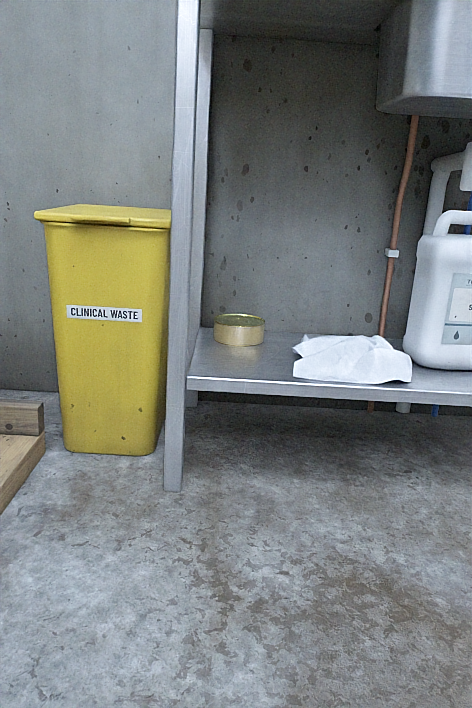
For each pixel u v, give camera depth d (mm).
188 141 838
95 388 1078
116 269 1002
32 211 1289
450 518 985
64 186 1273
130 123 1233
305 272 1327
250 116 1228
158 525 913
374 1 907
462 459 1204
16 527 885
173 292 904
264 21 1063
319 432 1290
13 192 1277
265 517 953
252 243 1308
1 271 1329
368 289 1339
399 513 990
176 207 866
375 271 1326
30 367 1399
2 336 1376
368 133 1238
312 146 1246
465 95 857
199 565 826
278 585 795
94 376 1070
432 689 646
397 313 1355
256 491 1030
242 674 649
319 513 975
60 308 1027
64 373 1070
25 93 1217
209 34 1143
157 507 962
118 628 703
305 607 758
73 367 1064
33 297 1347
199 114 1187
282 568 831
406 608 767
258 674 651
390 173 1262
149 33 1182
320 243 1308
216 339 1153
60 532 880
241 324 1147
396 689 643
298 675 653
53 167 1261
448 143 1243
